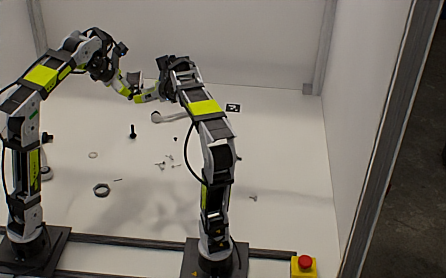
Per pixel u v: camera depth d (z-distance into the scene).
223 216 1.356
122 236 1.560
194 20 2.099
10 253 1.438
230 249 1.386
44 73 1.297
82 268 1.460
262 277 1.463
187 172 1.802
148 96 1.454
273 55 2.169
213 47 2.167
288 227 1.618
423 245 2.559
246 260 1.475
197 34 2.136
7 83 1.953
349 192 1.484
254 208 1.678
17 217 1.394
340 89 1.759
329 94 1.992
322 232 1.607
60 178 1.750
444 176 2.982
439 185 2.919
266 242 1.566
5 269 1.412
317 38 2.107
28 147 1.293
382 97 1.196
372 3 1.366
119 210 1.645
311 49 2.139
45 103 2.098
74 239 1.532
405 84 0.973
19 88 1.273
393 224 2.665
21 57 2.056
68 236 1.522
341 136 1.676
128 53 2.213
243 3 2.039
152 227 1.594
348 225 1.462
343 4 1.819
